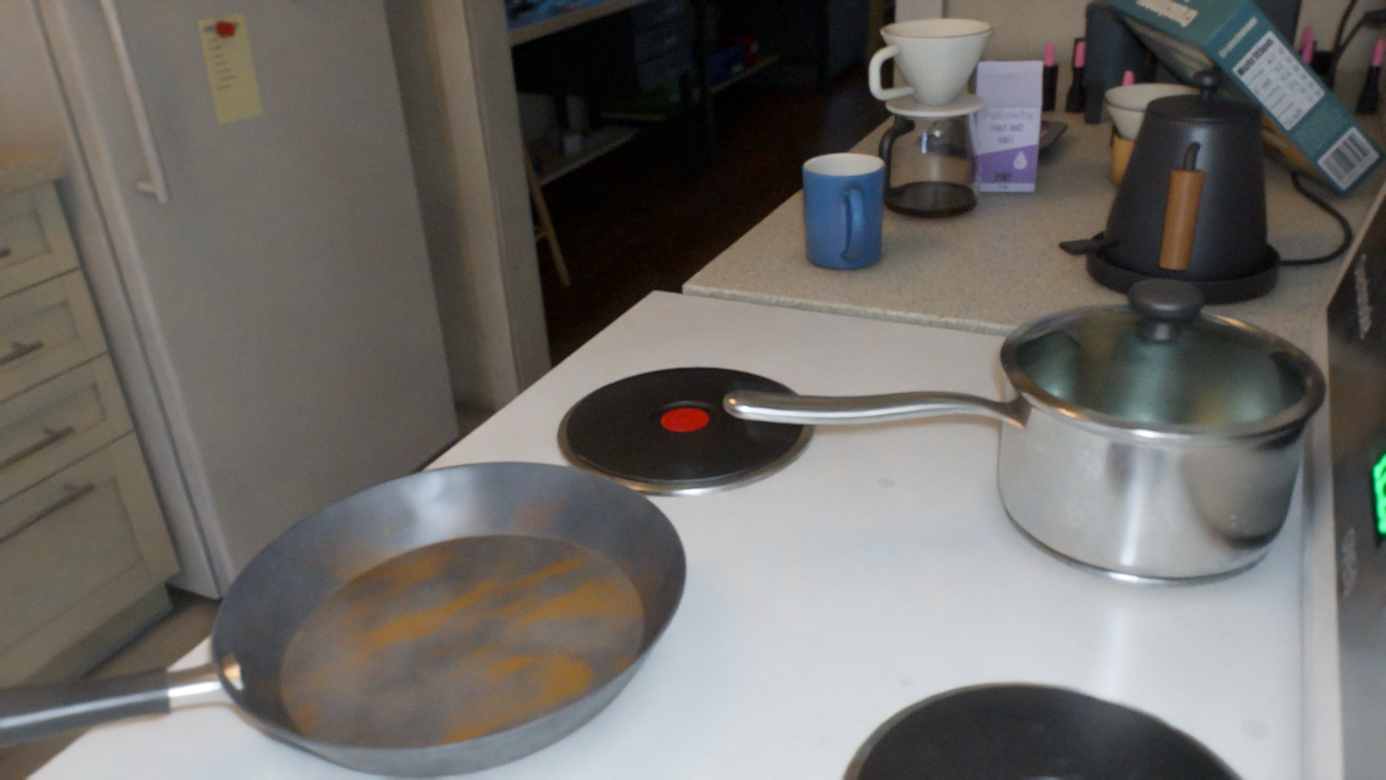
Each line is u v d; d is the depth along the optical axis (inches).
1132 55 64.10
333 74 83.10
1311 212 45.82
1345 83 64.87
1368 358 24.85
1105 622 24.30
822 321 39.50
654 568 24.99
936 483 29.65
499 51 97.71
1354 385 25.16
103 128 67.08
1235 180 37.16
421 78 98.45
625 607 24.89
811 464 30.88
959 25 47.30
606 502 26.84
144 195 70.31
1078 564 25.97
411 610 25.23
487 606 25.20
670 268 145.36
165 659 80.64
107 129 67.33
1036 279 41.11
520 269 105.87
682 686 23.26
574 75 160.29
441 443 102.10
